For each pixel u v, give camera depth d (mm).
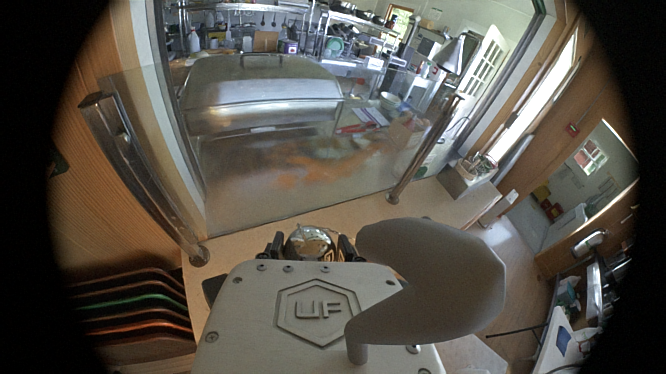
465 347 431
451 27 2374
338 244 182
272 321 62
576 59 715
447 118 416
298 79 540
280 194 587
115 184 196
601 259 1064
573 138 1390
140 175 177
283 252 173
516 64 676
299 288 84
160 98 237
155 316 308
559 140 1563
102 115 103
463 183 755
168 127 277
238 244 453
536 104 1215
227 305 66
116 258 290
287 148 736
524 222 2557
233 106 476
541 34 504
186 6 925
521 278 1746
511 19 1554
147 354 319
